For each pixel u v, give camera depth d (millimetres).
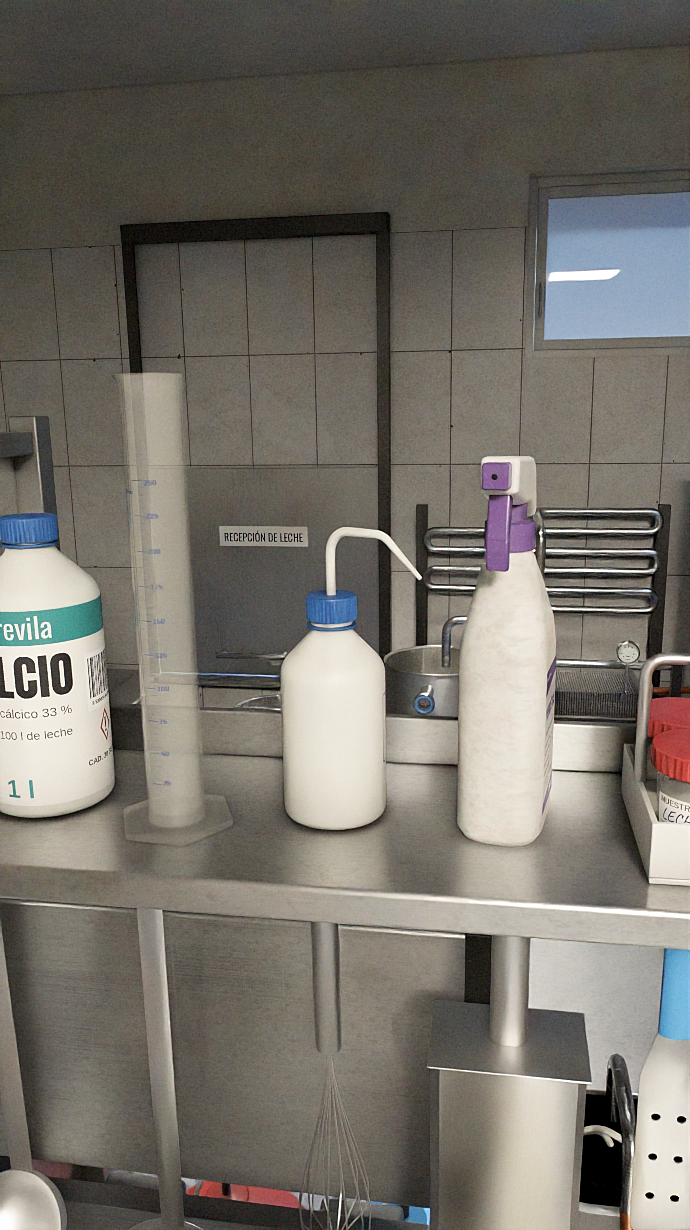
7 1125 859
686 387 3143
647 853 570
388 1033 905
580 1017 761
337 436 3371
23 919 943
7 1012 825
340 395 3335
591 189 3120
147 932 777
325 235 3205
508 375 3227
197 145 3218
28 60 2960
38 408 3529
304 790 636
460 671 606
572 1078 701
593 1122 1580
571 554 3224
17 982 962
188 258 3311
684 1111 744
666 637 3346
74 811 672
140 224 3256
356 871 584
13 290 3440
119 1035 957
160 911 771
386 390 3254
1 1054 838
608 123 2999
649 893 553
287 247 3248
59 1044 972
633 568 3205
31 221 3371
